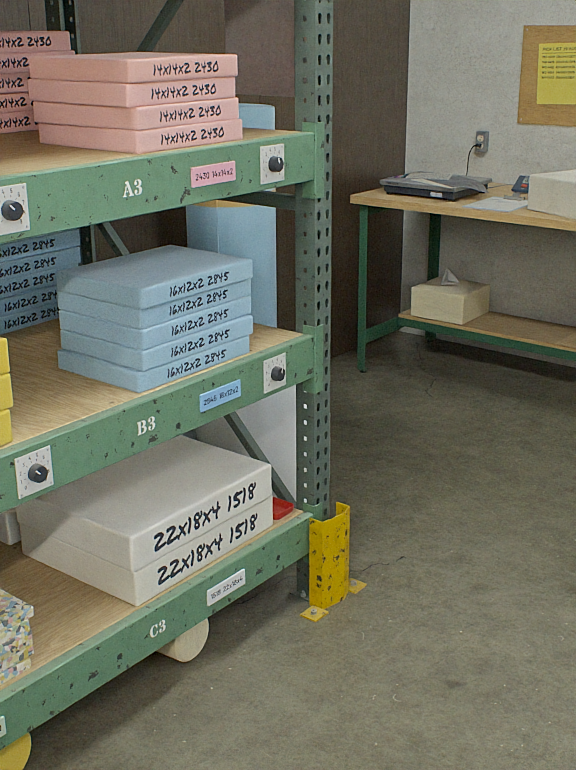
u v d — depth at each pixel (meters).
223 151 2.446
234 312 2.681
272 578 3.311
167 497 2.734
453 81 5.262
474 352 5.510
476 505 3.794
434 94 5.350
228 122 2.501
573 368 5.251
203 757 2.514
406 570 3.354
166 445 3.065
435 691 2.753
